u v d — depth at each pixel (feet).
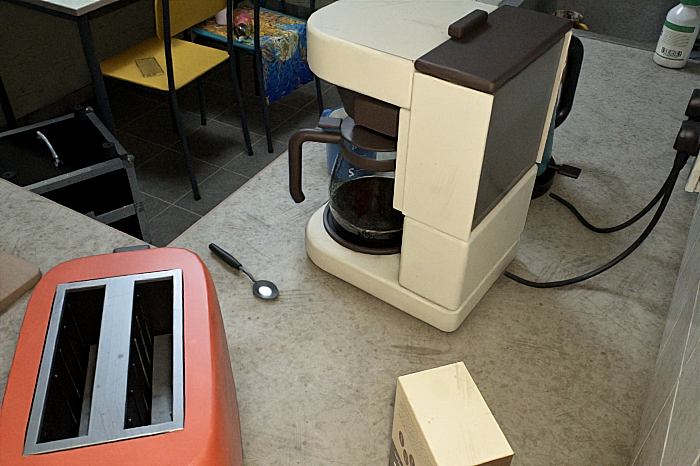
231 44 8.017
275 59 8.556
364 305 2.586
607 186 3.282
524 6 5.497
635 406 2.226
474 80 1.810
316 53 2.120
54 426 1.526
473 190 2.009
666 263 2.820
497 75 1.817
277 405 2.203
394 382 2.289
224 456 1.473
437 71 1.866
